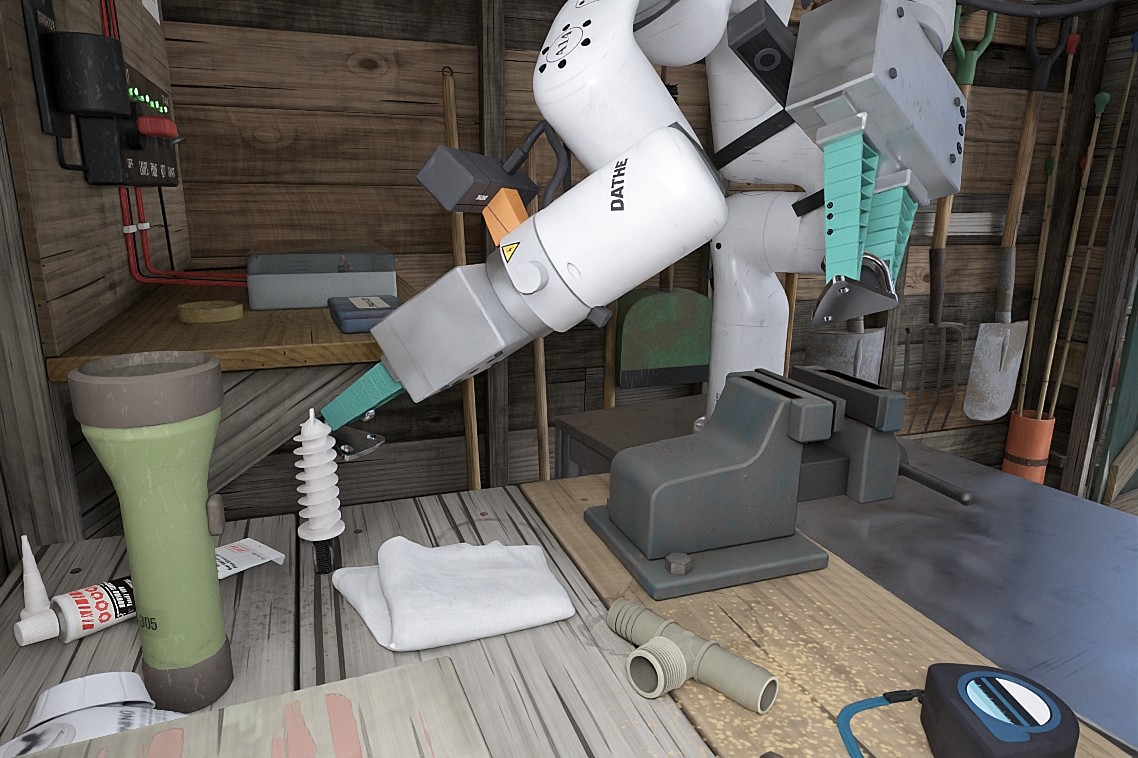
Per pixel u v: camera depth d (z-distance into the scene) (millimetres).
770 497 514
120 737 211
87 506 662
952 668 350
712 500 497
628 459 528
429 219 1517
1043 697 330
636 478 505
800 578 501
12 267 558
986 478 824
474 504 615
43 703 296
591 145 466
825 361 1806
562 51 446
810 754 343
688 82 1637
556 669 403
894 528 697
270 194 1401
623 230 425
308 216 1436
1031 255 2124
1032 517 724
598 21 444
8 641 422
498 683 391
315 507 484
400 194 1483
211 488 695
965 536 682
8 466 590
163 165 933
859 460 545
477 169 438
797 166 782
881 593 483
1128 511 2192
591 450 958
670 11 533
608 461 922
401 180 1483
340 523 501
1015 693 333
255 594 475
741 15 505
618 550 515
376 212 1477
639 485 499
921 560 636
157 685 358
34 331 584
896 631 441
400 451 1614
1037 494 781
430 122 1468
